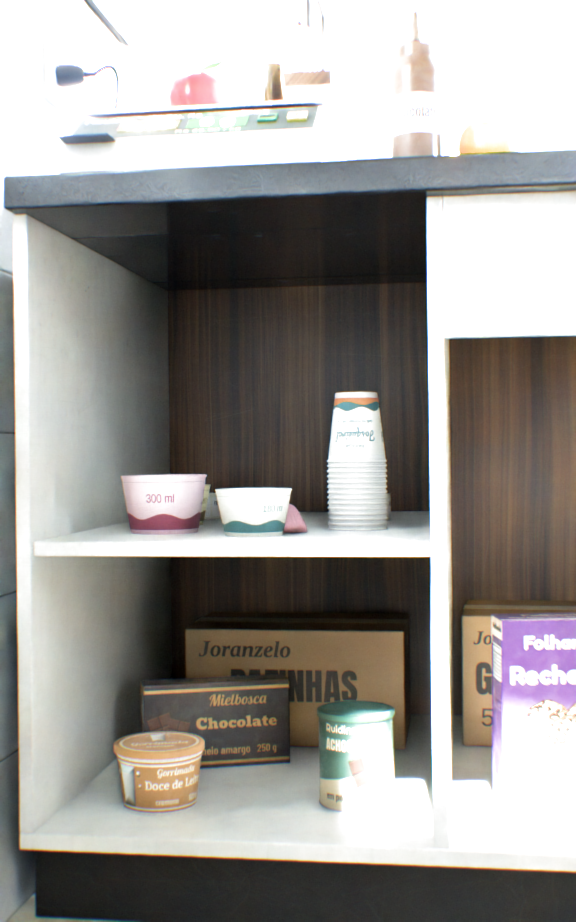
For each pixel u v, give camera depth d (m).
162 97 2.299
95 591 1.686
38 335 1.469
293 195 1.355
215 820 1.477
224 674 1.857
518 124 8.009
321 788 1.532
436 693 1.362
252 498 1.459
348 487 1.568
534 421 2.030
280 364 2.095
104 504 1.733
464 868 1.407
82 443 1.635
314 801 1.553
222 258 1.779
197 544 1.413
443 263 1.360
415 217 1.483
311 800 1.558
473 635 1.831
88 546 1.433
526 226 1.345
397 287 2.064
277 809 1.520
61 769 1.535
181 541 1.418
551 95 7.361
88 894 1.476
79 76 1.661
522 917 1.397
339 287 2.079
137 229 1.542
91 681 1.663
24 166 1.562
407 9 5.083
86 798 1.578
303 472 2.090
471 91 6.256
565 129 8.148
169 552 1.418
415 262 1.837
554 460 2.026
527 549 2.033
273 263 1.831
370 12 5.113
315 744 1.836
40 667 1.463
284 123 1.430
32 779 1.434
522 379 2.033
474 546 2.046
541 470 2.029
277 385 2.096
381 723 1.509
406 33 5.375
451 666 1.813
